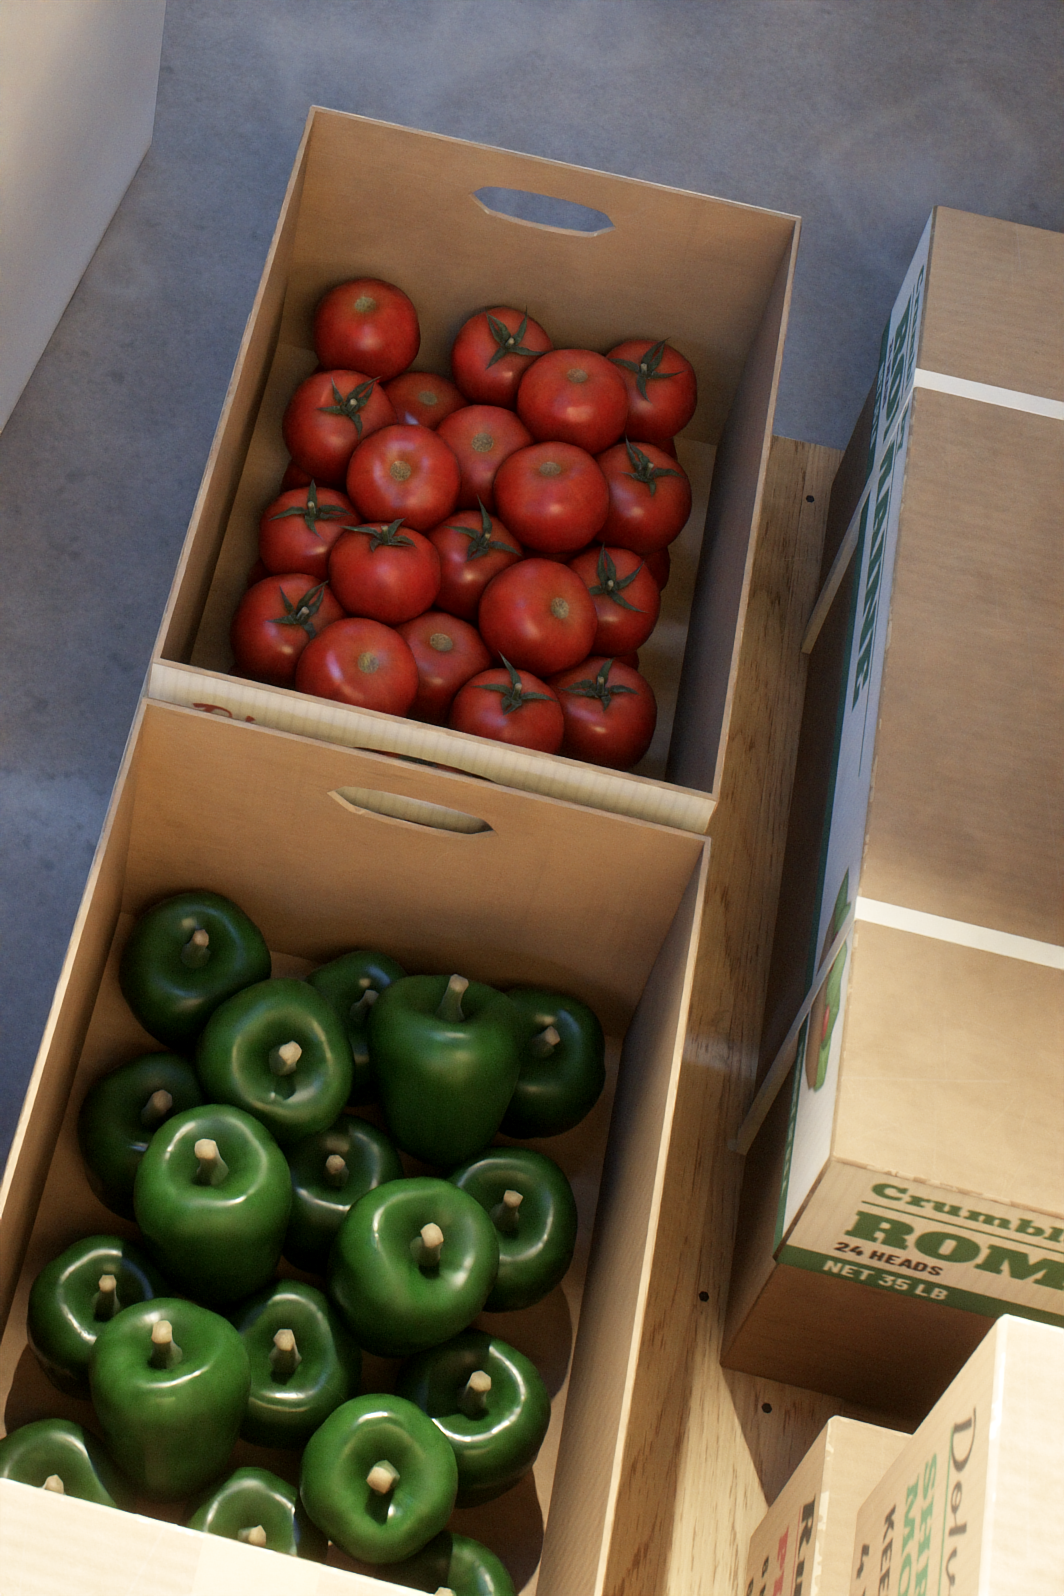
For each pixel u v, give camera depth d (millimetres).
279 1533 1550
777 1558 1552
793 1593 1493
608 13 2525
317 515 1894
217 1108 1632
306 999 1663
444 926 1759
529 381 1934
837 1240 1541
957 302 1813
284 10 2500
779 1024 1760
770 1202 1651
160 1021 1724
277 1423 1589
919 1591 1314
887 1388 1668
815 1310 1617
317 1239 1656
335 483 1944
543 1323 1700
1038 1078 1512
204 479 1749
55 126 2067
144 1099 1690
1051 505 1728
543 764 1657
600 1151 1765
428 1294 1572
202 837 1747
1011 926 1563
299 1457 1646
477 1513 1635
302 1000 1662
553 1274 1645
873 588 1751
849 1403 1712
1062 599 1689
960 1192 1475
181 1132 1622
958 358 1788
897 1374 1652
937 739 1628
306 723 1681
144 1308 1581
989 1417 1264
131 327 2288
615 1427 1449
